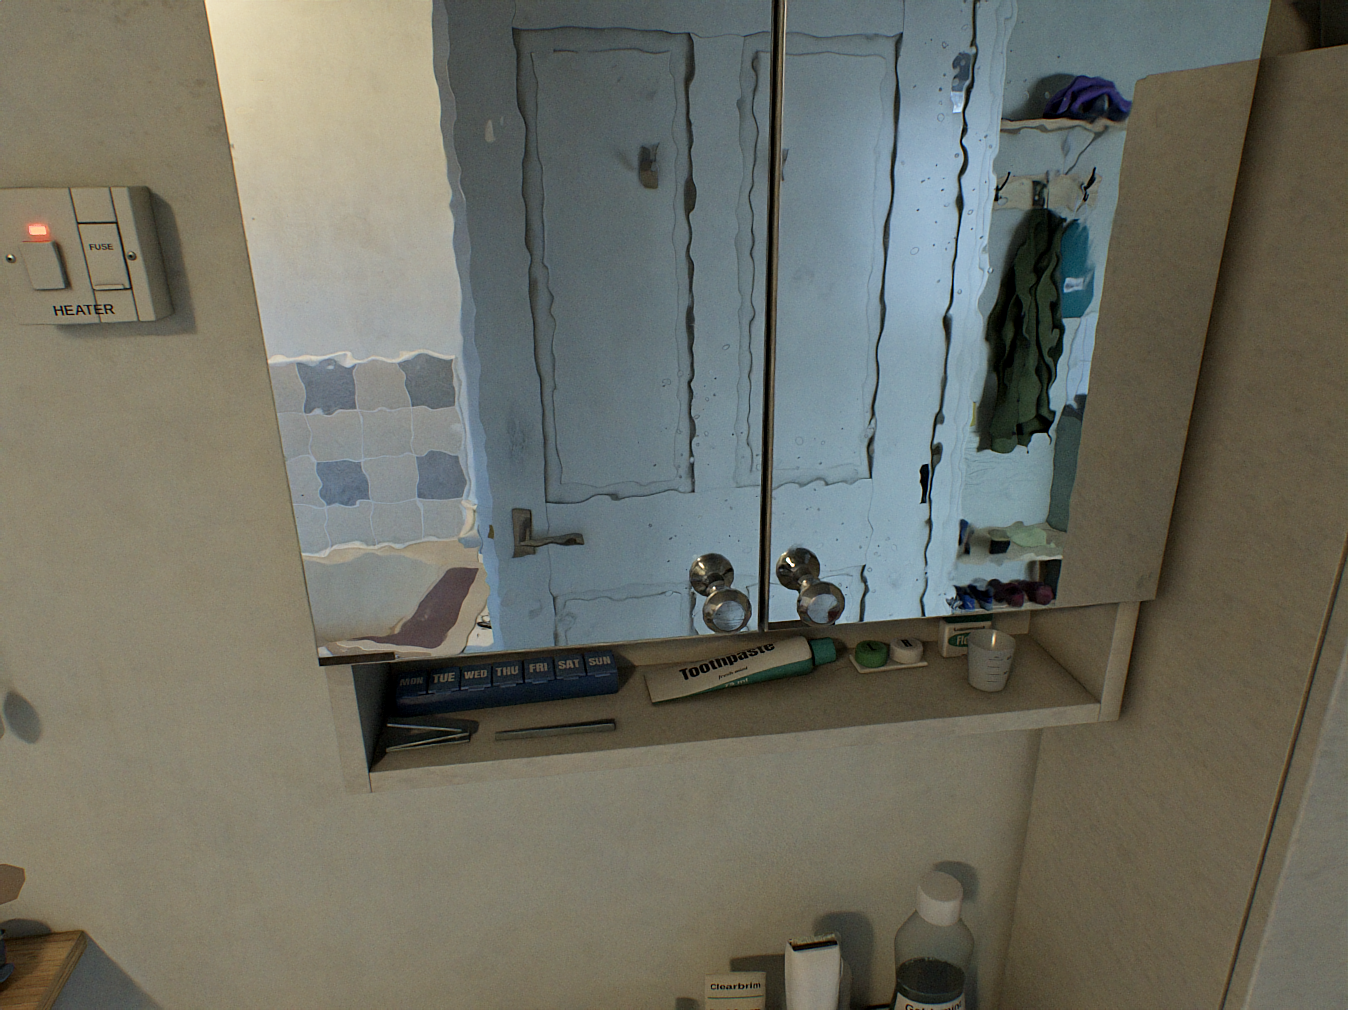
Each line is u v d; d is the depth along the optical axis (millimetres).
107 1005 843
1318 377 529
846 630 802
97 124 596
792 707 721
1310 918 600
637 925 901
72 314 603
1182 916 679
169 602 716
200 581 714
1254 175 567
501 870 854
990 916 967
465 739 682
